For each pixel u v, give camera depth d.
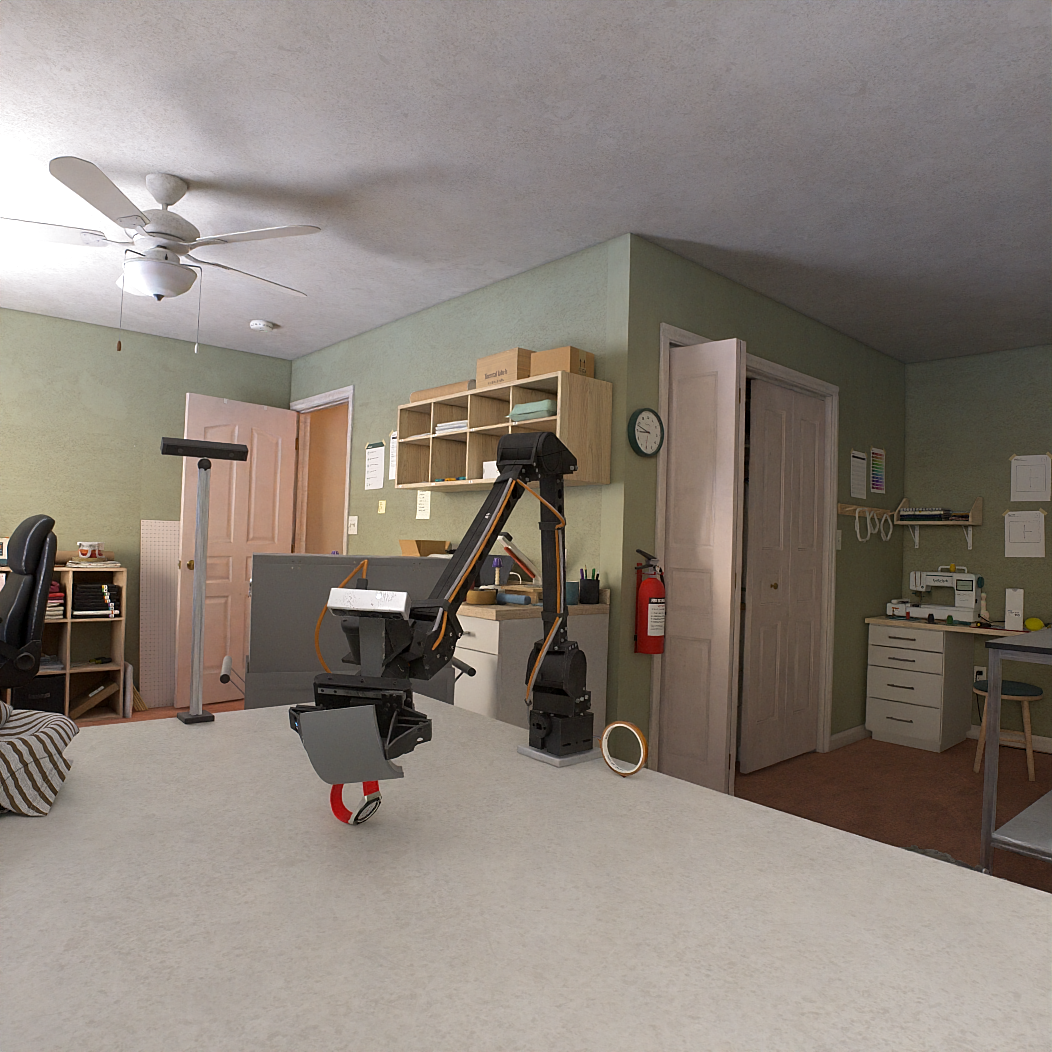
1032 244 2.923
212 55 1.928
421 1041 0.555
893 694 4.342
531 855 0.911
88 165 2.062
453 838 0.956
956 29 1.716
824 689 4.166
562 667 1.292
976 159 2.308
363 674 0.862
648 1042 0.561
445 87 2.065
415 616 1.011
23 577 3.259
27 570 3.267
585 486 3.161
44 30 1.810
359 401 4.662
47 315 4.389
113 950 0.654
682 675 3.117
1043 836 2.341
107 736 1.350
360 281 3.714
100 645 4.604
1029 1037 0.561
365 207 2.862
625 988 0.634
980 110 2.041
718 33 1.793
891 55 1.833
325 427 5.640
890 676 4.360
